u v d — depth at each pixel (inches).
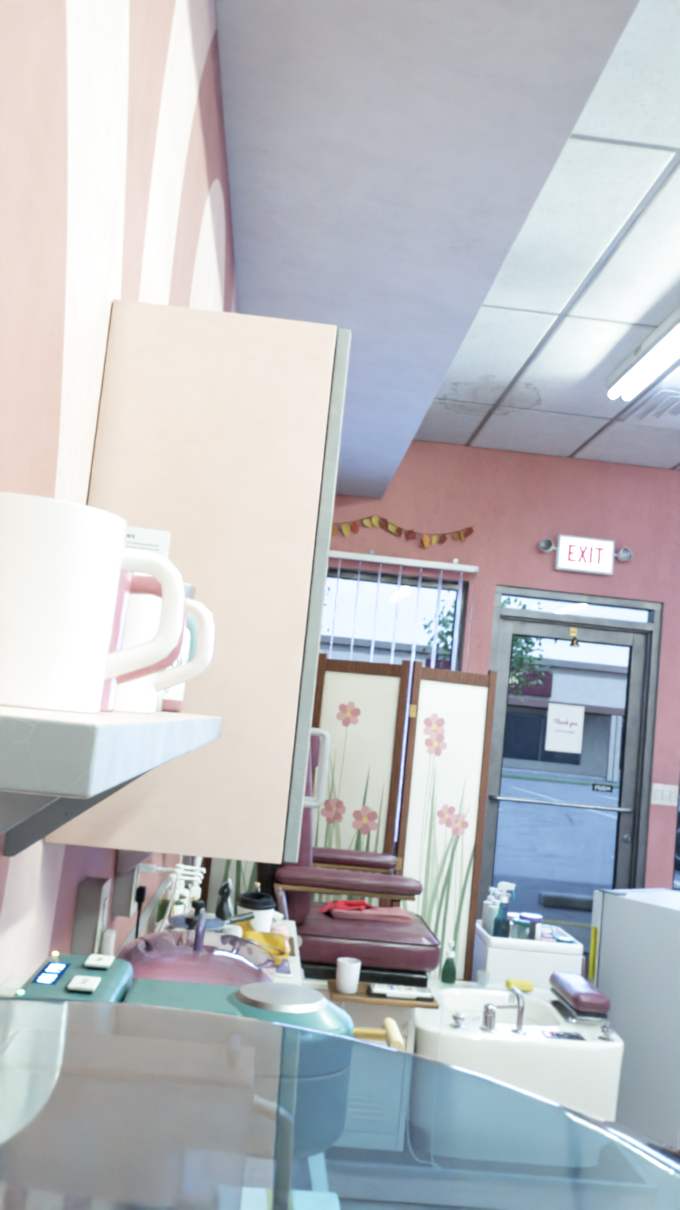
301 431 49.80
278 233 113.26
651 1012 157.88
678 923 156.54
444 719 169.23
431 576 239.54
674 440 221.87
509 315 165.35
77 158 40.07
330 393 51.69
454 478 242.16
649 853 236.54
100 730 12.21
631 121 111.13
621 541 243.27
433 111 88.14
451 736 169.56
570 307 160.53
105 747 12.73
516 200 101.33
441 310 129.56
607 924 166.01
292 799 48.15
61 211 38.48
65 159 38.26
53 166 36.68
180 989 36.87
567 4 73.80
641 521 244.06
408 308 129.96
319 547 49.38
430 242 111.82
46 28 34.00
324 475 49.74
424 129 90.91
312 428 49.85
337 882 130.95
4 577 17.29
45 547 17.45
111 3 43.09
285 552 49.18
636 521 243.98
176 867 101.54
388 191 102.05
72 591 17.71
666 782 238.39
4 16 29.65
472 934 168.64
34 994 33.37
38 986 34.32
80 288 42.95
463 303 126.80
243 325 50.12
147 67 52.79
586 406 205.72
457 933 167.95
